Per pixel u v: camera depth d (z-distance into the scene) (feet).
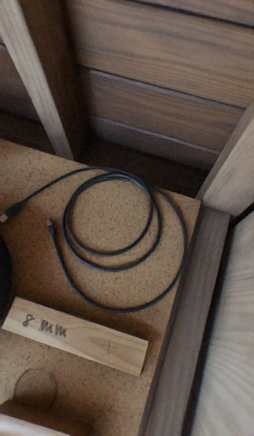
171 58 1.320
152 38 1.260
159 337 1.220
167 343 1.281
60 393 1.146
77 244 1.354
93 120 2.000
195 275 1.378
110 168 1.518
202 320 1.303
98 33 1.331
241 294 1.119
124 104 1.731
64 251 1.359
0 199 1.459
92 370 1.175
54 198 1.460
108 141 2.192
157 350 1.202
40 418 1.054
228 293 1.278
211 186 1.301
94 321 1.234
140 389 1.150
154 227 1.402
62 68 1.423
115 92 1.660
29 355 1.196
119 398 1.139
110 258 1.346
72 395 1.143
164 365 1.236
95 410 1.125
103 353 1.136
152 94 1.574
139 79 1.504
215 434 0.956
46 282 1.306
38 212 1.432
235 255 1.356
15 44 1.166
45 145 2.168
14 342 1.215
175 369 1.231
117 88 1.624
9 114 2.277
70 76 1.535
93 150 2.150
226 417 0.914
